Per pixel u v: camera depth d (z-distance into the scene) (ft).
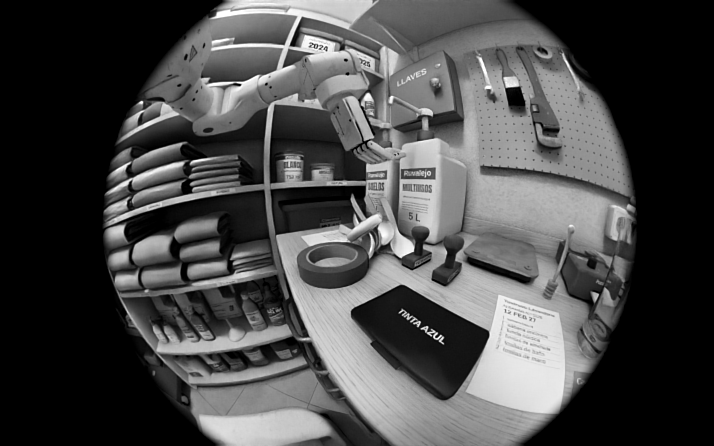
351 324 0.434
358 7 1.242
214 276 1.149
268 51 0.813
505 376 0.167
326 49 1.218
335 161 3.020
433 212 1.034
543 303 0.347
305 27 0.921
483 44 0.590
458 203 1.212
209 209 1.727
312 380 1.872
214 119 0.584
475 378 0.201
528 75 0.406
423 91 1.236
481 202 1.276
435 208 1.019
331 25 0.992
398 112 1.581
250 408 0.827
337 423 1.072
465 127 1.223
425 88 1.205
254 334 1.586
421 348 0.292
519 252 0.720
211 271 1.089
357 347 0.349
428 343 0.304
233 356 1.392
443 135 1.452
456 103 1.066
